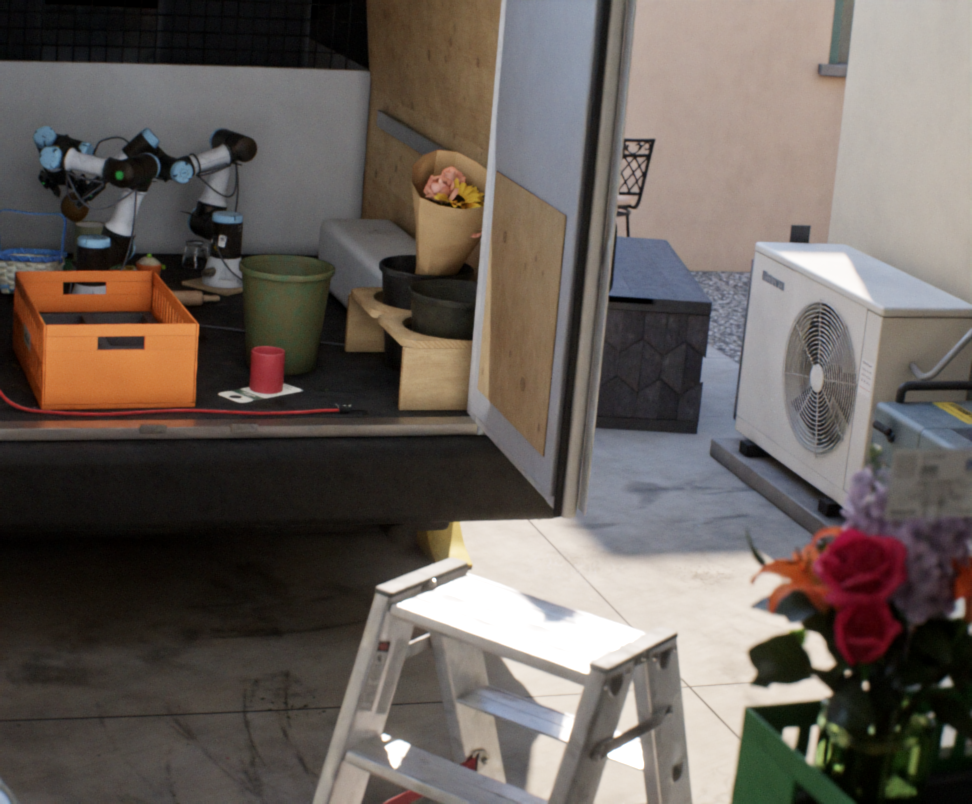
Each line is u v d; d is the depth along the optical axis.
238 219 5.799
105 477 4.444
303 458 4.576
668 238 9.287
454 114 5.453
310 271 5.131
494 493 4.742
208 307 5.624
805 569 2.003
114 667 4.590
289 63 6.291
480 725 3.403
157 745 4.225
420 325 4.862
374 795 4.096
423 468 4.669
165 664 4.635
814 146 9.382
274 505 4.584
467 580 3.226
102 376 4.593
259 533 4.812
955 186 6.023
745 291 9.043
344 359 5.207
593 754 2.907
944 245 6.091
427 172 5.021
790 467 6.156
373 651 3.099
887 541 1.968
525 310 4.252
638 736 3.006
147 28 8.102
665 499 6.106
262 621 4.936
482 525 5.750
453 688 3.307
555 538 5.694
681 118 9.139
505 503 4.758
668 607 5.248
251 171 6.249
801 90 9.281
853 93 6.621
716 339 8.123
